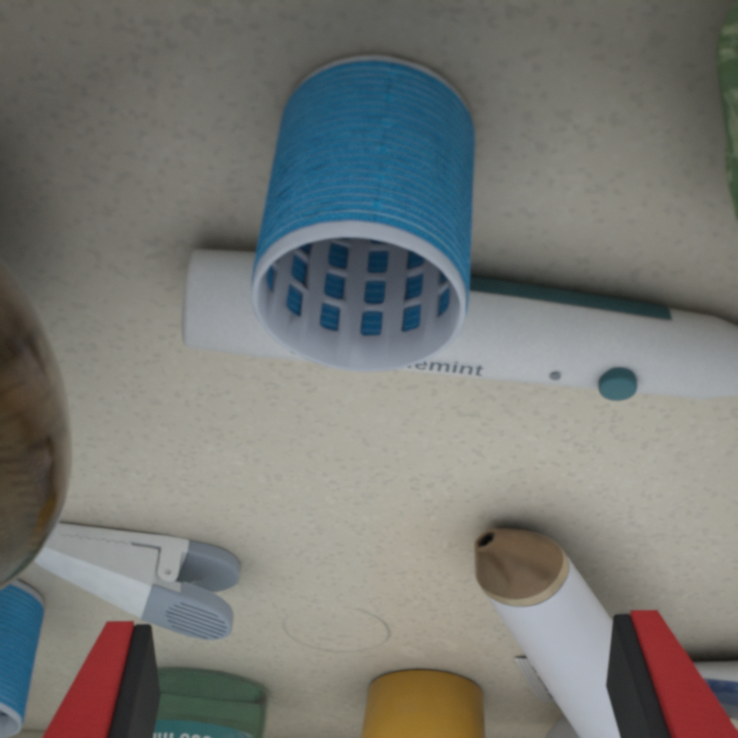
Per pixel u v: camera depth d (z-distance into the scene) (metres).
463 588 0.530
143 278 0.367
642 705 0.130
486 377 0.359
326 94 0.284
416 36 0.283
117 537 0.500
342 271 0.315
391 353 0.304
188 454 0.452
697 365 0.353
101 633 0.141
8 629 0.537
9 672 0.532
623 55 0.283
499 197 0.329
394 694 0.601
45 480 0.308
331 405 0.420
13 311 0.289
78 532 0.499
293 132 0.286
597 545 0.490
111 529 0.502
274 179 0.285
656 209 0.328
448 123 0.286
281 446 0.444
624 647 0.139
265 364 0.402
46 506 0.316
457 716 0.596
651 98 0.294
